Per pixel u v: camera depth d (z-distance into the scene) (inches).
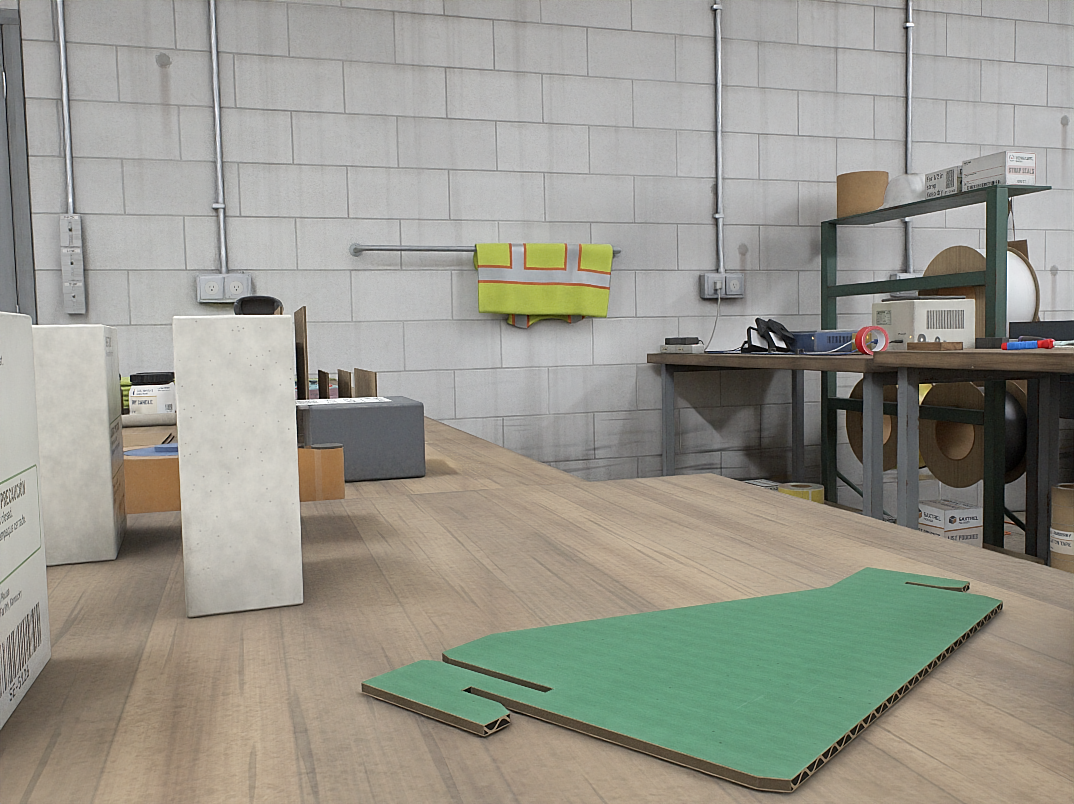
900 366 96.97
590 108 155.29
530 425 155.34
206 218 138.59
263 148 140.40
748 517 18.96
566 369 156.65
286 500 13.15
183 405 12.59
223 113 138.46
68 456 16.02
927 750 8.28
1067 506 97.06
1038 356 79.94
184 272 138.12
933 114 175.32
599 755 8.32
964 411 134.28
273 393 13.01
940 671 10.18
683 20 159.31
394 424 35.72
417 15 146.03
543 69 152.53
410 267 147.95
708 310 163.82
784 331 137.81
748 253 165.50
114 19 133.44
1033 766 7.93
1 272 131.24
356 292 145.68
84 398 16.06
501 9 149.91
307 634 11.97
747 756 7.92
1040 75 182.11
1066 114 184.52
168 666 10.89
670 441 157.46
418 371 149.27
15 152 130.40
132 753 8.57
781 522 18.39
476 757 8.34
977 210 179.53
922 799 7.42
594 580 14.31
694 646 10.74
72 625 12.58
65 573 15.50
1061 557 97.84
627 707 9.02
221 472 12.82
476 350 151.89
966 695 9.50
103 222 134.52
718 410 165.52
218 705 9.67
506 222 152.15
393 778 7.97
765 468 169.00
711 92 161.61
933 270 143.62
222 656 11.19
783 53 165.30
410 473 36.01
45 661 10.95
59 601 13.79
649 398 161.44
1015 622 11.82
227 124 138.71
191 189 137.75
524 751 8.44
